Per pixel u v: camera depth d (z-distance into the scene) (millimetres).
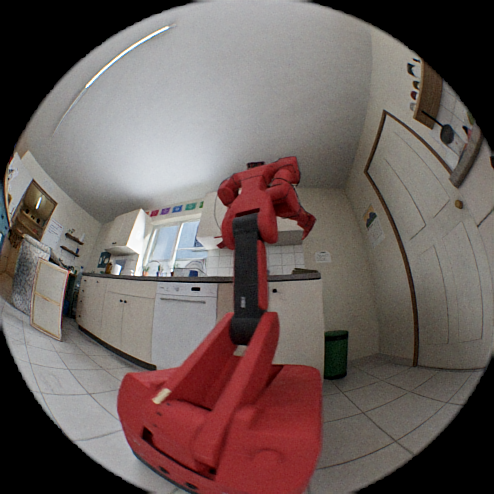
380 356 1115
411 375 494
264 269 631
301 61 609
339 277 1624
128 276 1324
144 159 1611
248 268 594
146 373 321
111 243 2013
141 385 246
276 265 1796
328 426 377
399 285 1035
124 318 1164
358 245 1732
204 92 954
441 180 431
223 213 1803
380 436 155
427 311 638
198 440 124
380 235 1341
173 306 1151
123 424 137
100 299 1299
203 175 2022
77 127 673
